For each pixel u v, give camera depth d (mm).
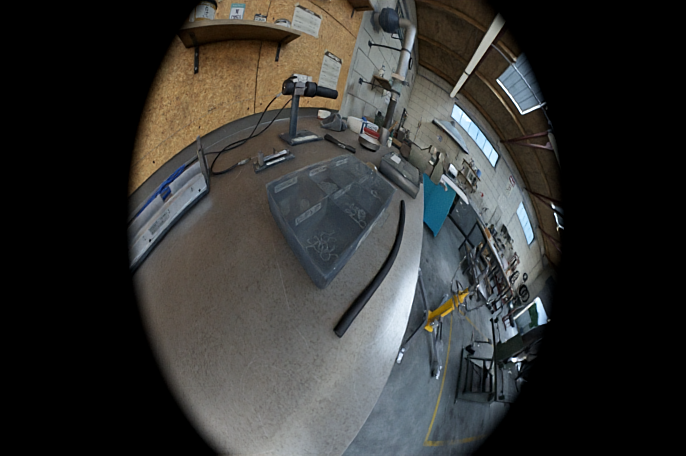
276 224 152
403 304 129
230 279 84
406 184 323
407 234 217
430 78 1966
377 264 160
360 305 111
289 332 84
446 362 558
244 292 85
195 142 152
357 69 810
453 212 2731
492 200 1707
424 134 3003
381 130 608
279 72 369
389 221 224
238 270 95
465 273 1559
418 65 1976
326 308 110
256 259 113
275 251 129
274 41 222
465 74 571
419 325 893
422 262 1456
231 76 171
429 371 546
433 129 2717
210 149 229
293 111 300
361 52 690
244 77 231
